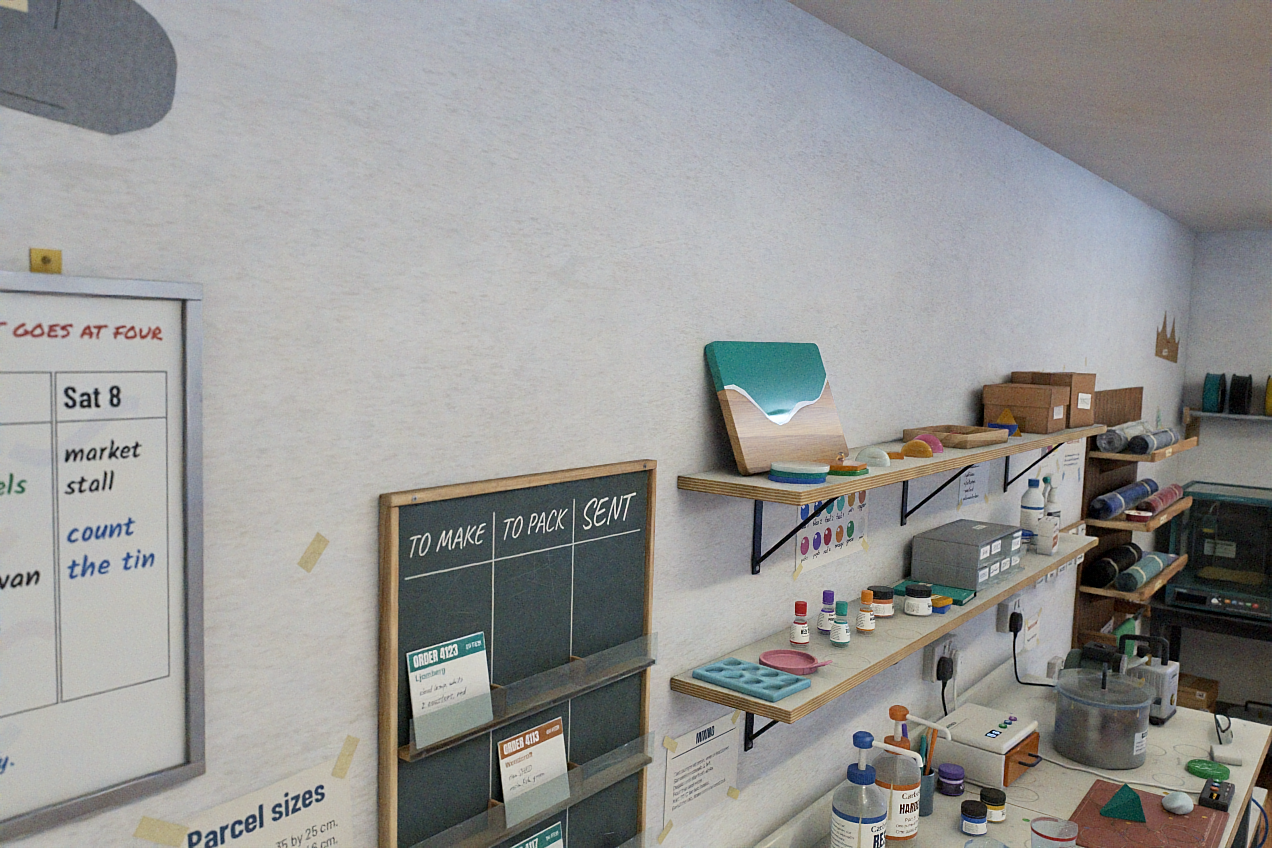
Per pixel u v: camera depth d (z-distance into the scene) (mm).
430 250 1115
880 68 1957
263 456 972
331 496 1038
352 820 1091
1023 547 2555
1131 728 2273
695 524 1572
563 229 1282
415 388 1114
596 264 1338
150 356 871
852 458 1802
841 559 1990
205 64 895
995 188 2517
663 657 1532
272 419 977
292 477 1000
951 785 2127
